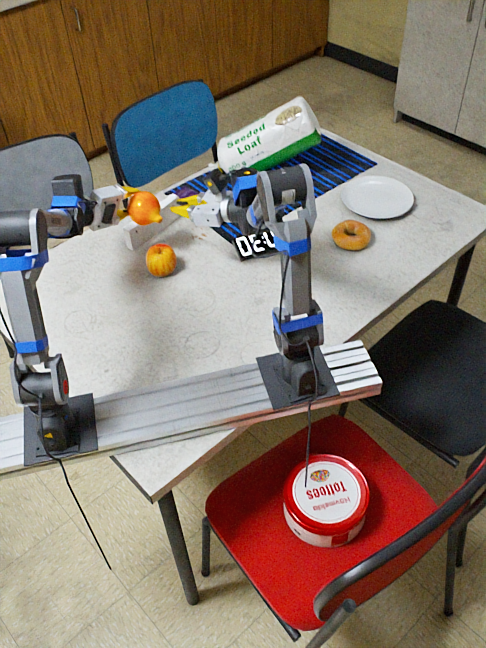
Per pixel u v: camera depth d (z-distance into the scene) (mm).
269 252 1593
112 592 1738
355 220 1618
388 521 1382
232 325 1420
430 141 3321
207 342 1387
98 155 3337
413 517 1385
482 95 2955
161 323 1432
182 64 3309
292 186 1010
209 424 1198
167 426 1187
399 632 1639
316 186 1782
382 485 1445
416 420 1575
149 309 1465
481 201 2937
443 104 3142
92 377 1329
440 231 1629
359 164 1853
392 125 3450
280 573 1312
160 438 1197
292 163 1869
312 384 1197
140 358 1361
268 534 1373
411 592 1709
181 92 2078
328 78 3873
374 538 1356
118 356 1367
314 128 1661
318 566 1318
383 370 1680
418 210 1695
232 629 1659
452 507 998
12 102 2767
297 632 1275
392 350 1732
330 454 1507
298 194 1019
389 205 1704
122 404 1227
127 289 1516
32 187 1915
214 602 1710
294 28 3743
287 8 3618
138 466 1175
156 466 1174
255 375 1266
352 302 1458
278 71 3961
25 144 1838
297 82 3848
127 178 2049
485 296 2497
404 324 1814
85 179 1979
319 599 1002
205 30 3295
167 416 1203
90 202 1309
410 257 1562
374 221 1667
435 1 2881
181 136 2157
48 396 1071
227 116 3581
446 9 2861
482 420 1557
